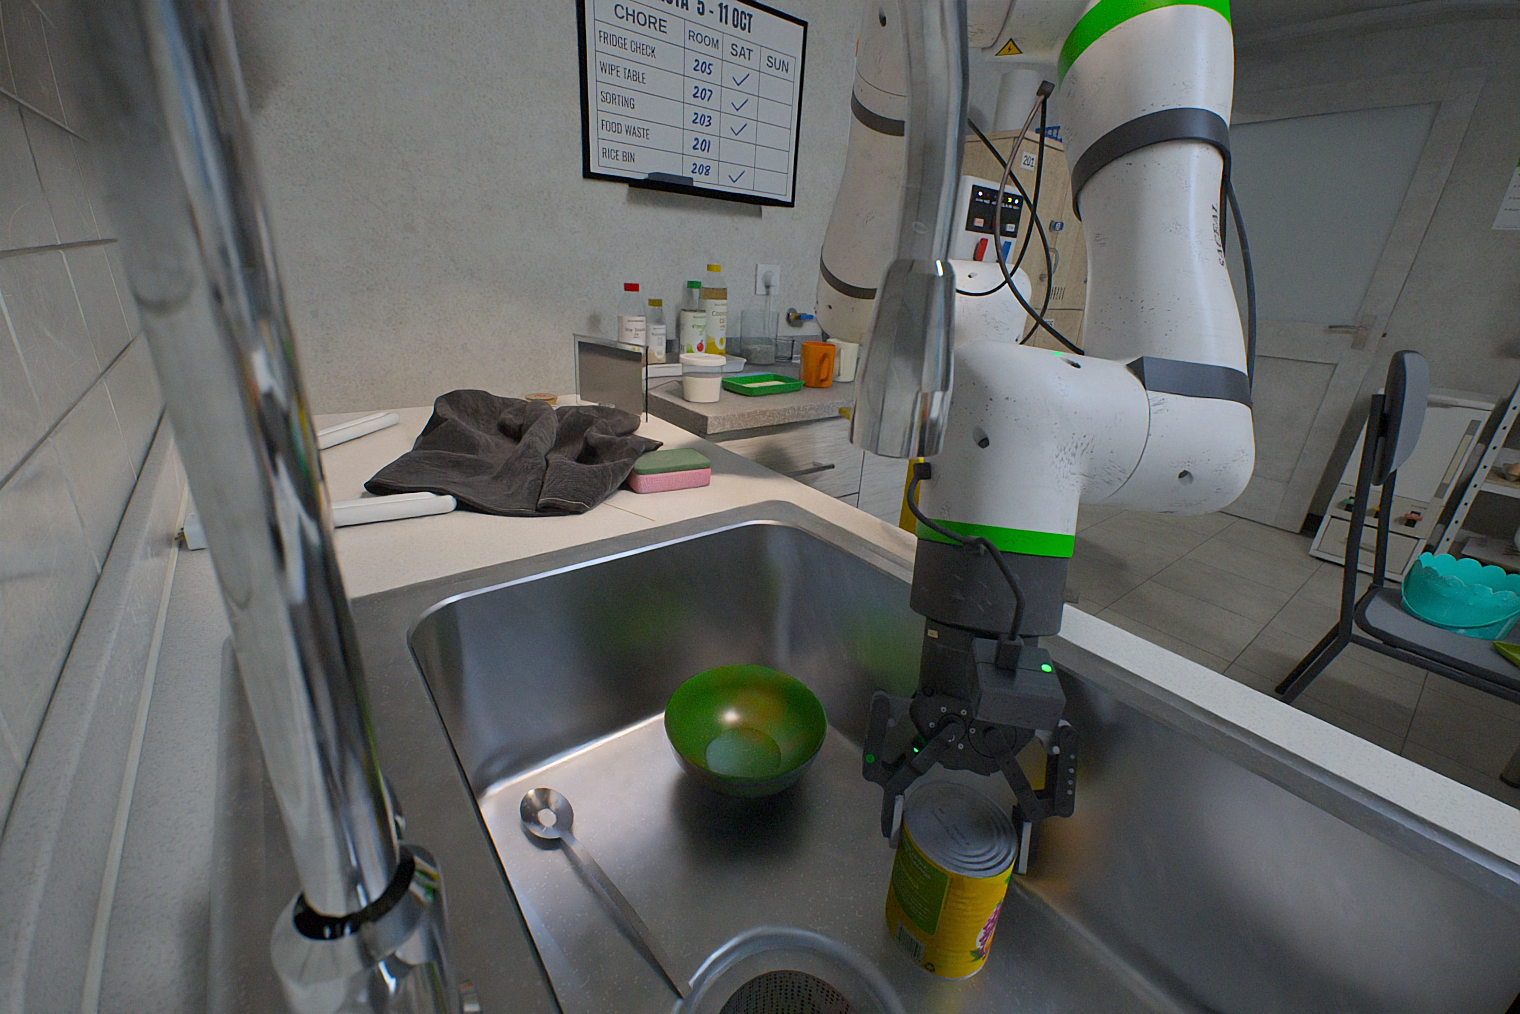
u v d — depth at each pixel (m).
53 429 0.379
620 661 0.595
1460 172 2.567
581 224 1.381
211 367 0.115
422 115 1.142
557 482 0.654
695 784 0.558
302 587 0.136
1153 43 0.456
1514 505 2.608
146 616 0.403
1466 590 1.312
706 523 0.641
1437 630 1.350
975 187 1.469
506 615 0.508
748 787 0.495
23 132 0.440
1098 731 0.426
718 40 1.434
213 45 0.105
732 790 0.500
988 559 0.377
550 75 1.251
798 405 1.220
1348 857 0.330
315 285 1.122
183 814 0.290
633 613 0.589
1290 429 3.041
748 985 0.419
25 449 0.327
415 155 1.154
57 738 0.266
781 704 0.618
